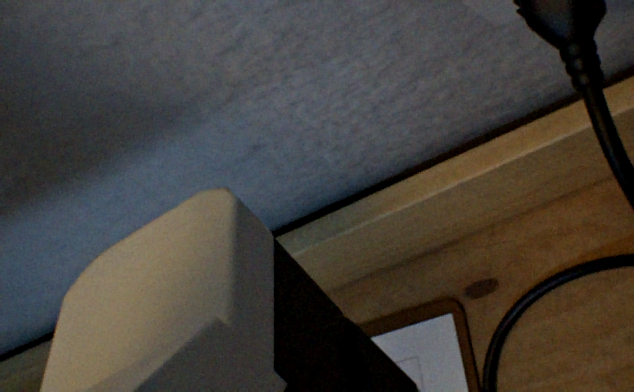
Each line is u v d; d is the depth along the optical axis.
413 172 0.538
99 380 0.076
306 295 0.084
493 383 0.554
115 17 0.355
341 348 0.089
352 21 0.389
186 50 0.384
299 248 0.550
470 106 0.479
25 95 0.389
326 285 0.612
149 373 0.059
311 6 0.374
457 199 0.524
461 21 0.406
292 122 0.456
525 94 0.480
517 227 0.566
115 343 0.078
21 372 0.652
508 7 0.394
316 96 0.439
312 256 0.559
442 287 0.585
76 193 0.477
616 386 0.522
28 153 0.432
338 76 0.426
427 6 0.391
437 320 0.578
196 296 0.075
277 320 0.077
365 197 0.534
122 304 0.081
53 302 0.606
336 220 0.540
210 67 0.399
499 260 0.569
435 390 0.571
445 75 0.445
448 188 0.509
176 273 0.079
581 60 0.337
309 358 0.079
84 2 0.343
